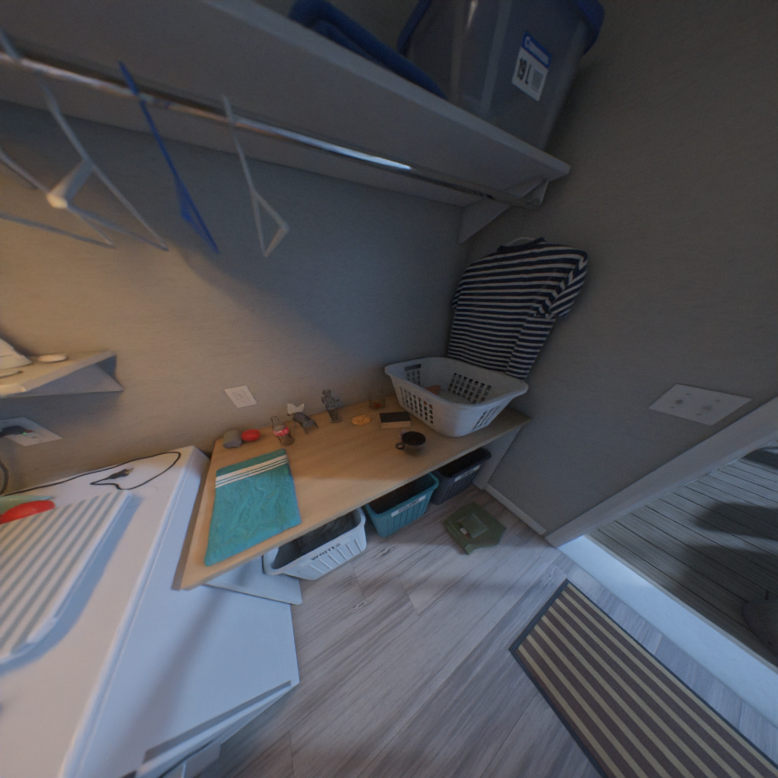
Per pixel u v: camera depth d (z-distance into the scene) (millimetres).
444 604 894
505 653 769
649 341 563
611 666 735
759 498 1316
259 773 583
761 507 1265
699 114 403
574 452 836
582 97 508
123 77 239
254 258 572
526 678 719
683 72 401
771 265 399
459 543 1096
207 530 500
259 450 758
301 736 631
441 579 972
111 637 304
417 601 904
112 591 352
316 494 585
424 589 941
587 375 706
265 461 684
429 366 1110
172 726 321
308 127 388
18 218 225
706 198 427
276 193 522
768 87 350
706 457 544
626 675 718
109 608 333
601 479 790
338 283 711
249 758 603
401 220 693
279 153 456
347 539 834
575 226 599
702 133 407
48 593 302
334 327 794
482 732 632
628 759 589
